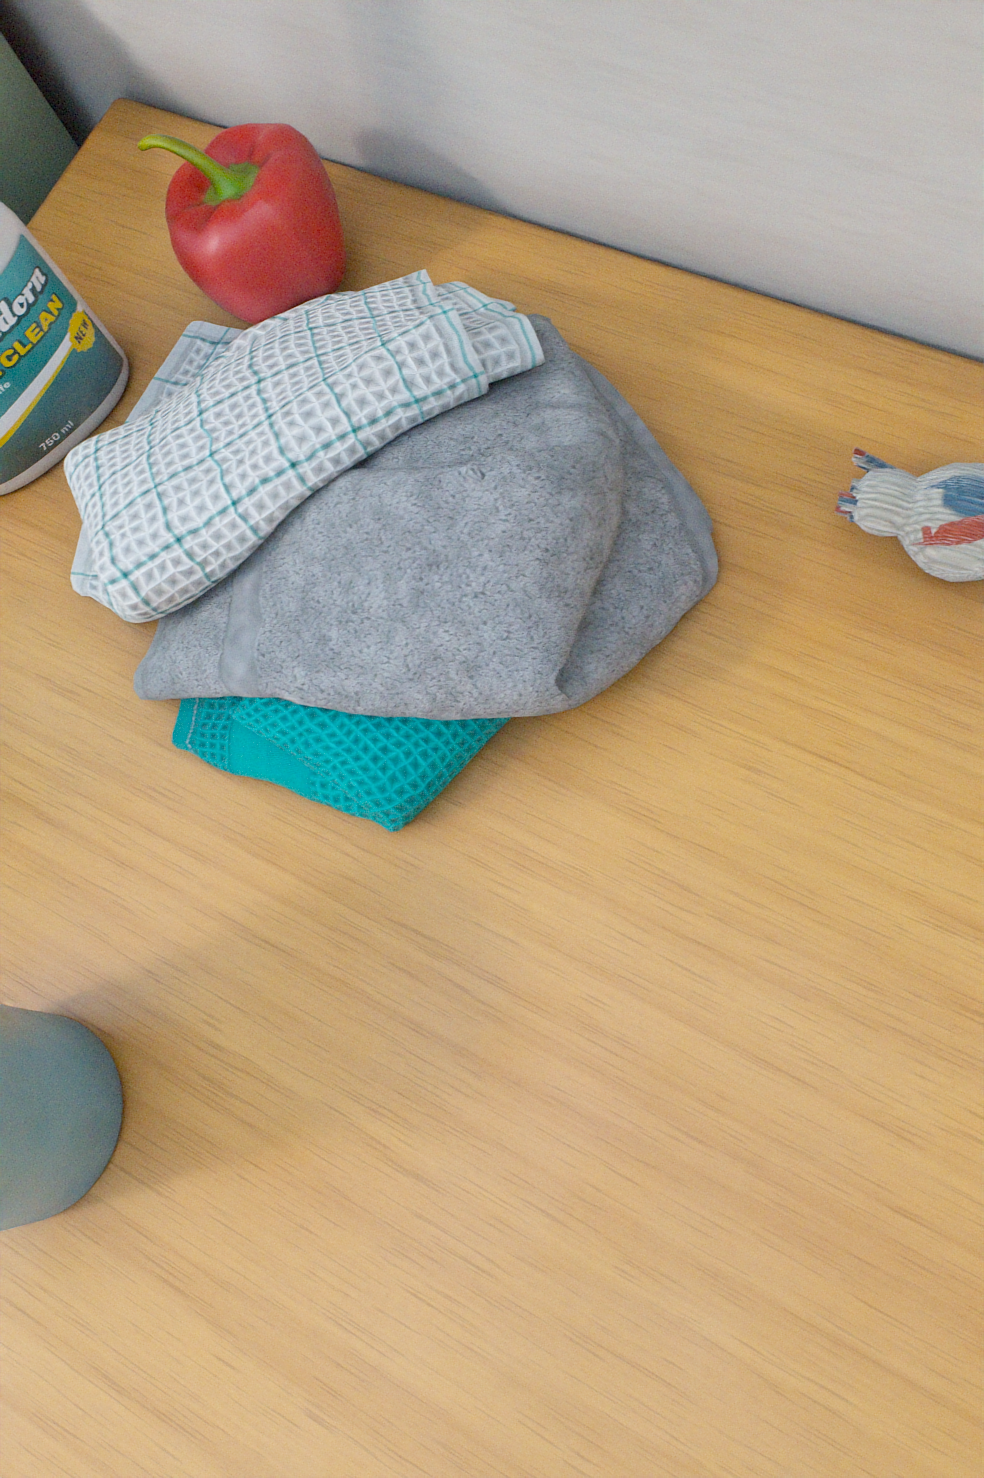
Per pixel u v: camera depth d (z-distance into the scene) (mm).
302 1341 420
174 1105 454
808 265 497
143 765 501
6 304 475
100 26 586
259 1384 418
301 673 438
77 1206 449
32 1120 389
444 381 443
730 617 475
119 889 486
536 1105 431
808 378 502
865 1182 404
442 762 451
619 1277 409
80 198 607
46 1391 430
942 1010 417
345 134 570
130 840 491
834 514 481
